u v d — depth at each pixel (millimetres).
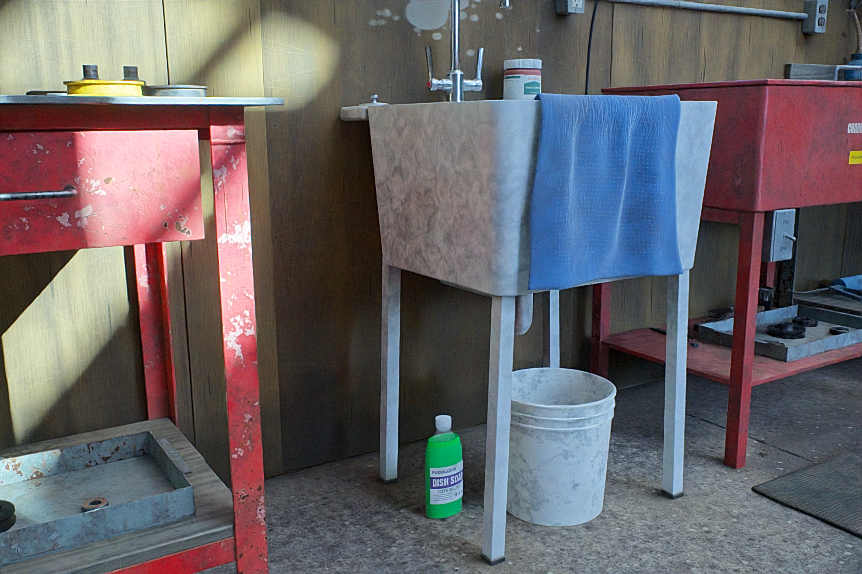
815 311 2475
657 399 2420
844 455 1988
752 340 1883
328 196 1850
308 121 1793
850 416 2271
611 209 1472
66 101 966
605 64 2230
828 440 2104
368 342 1972
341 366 1943
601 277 1509
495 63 2034
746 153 1795
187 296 1714
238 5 1669
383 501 1786
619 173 1463
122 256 1629
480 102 1360
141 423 1663
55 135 1018
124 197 1075
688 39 2387
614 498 1791
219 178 1130
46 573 1112
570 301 2310
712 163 1874
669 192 1536
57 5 1493
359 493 1825
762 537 1620
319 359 1908
